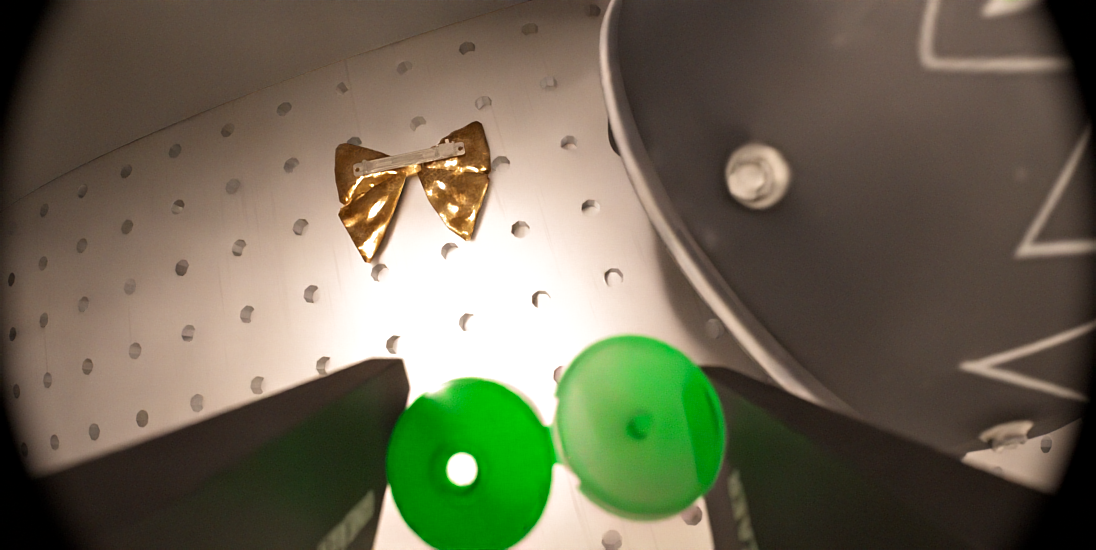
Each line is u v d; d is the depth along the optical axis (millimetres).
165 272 342
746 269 113
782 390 75
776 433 60
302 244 339
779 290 110
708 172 113
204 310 333
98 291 343
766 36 99
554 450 84
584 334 311
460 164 336
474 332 316
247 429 50
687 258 123
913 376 102
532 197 335
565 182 336
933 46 79
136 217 355
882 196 89
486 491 82
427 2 344
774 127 99
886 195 88
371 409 78
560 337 312
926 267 89
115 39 277
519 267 324
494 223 333
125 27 272
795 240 102
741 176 104
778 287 109
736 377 85
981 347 91
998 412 102
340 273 332
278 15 311
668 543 279
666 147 122
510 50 364
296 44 341
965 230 83
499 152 345
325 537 59
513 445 84
